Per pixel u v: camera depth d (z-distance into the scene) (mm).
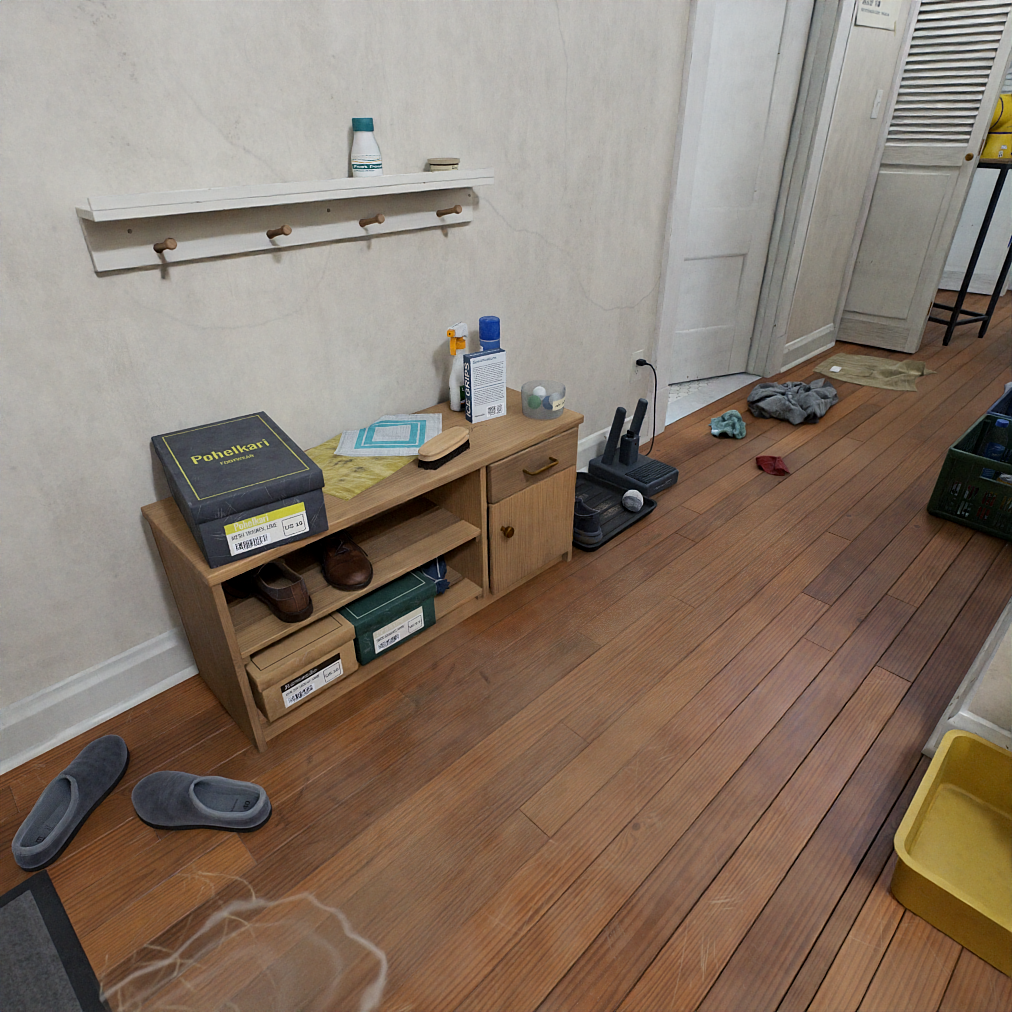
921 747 1367
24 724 1337
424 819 1236
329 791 1289
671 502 2238
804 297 3295
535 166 1772
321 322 1498
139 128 1128
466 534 1591
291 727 1425
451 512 1680
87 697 1410
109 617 1403
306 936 1061
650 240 2244
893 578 1863
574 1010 971
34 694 1347
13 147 1024
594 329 2207
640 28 1856
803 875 1140
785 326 3217
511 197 1753
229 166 1248
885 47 2930
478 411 1658
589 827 1220
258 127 1258
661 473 2277
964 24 2928
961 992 986
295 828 1222
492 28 1531
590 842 1195
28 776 1324
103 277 1171
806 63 2665
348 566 1408
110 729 1424
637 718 1439
